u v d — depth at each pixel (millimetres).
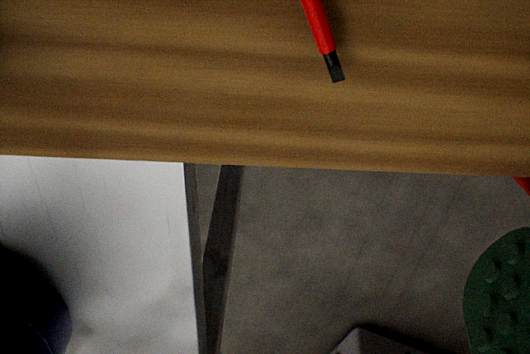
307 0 220
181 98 266
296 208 1356
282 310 1582
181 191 446
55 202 458
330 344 1663
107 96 267
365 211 1352
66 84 264
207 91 263
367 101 262
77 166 435
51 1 240
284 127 273
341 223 1378
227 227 916
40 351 504
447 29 240
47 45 253
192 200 488
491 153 277
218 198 972
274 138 277
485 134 270
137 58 255
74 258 496
